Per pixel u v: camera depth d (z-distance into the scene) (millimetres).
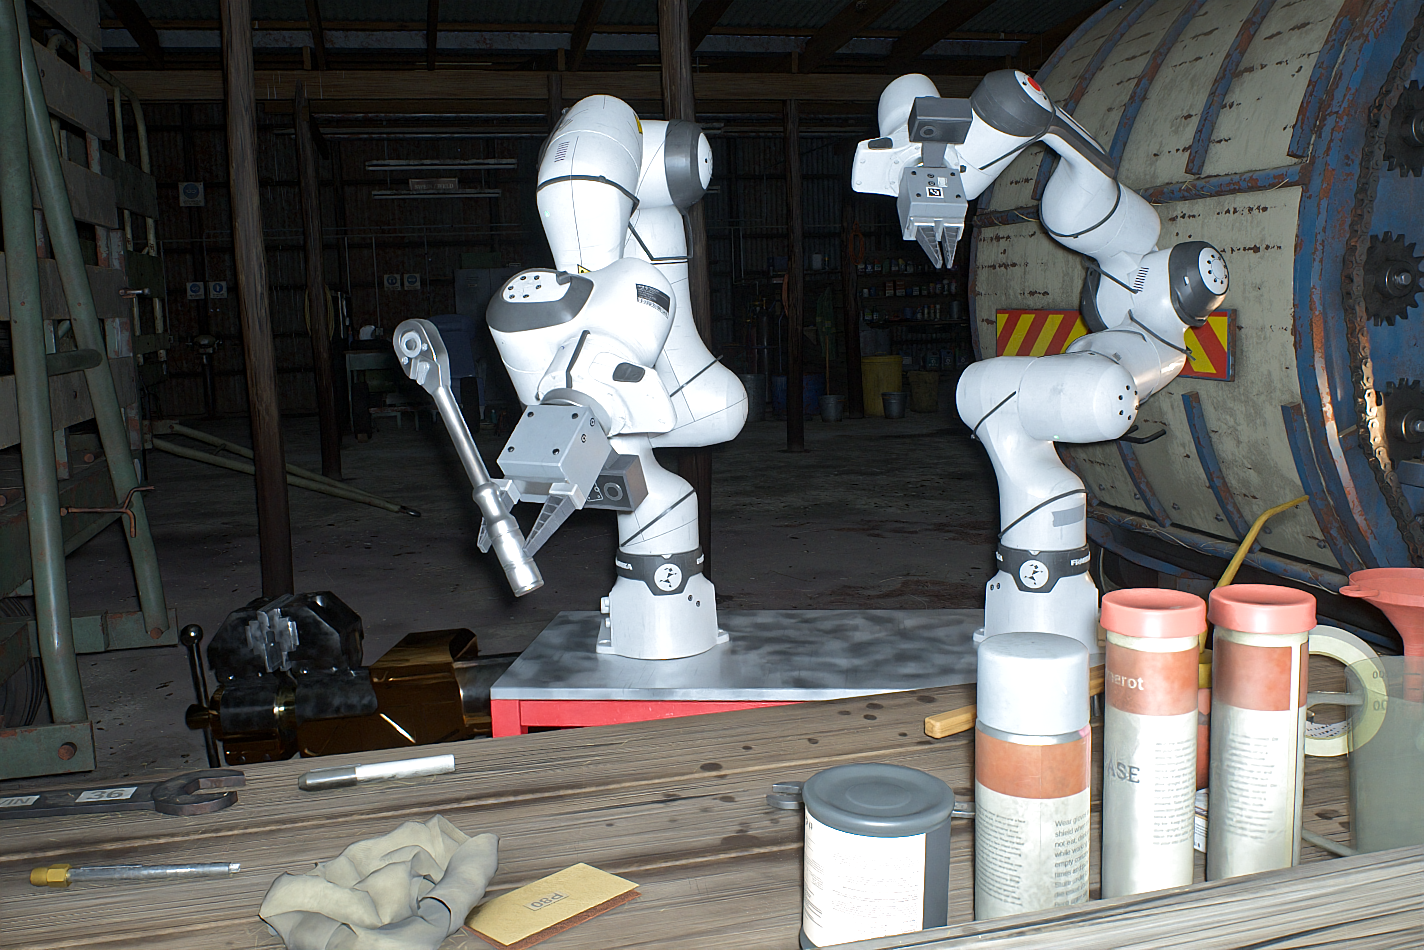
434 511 7861
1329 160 2000
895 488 8151
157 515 8070
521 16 8956
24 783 3444
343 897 827
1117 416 1526
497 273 15845
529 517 7521
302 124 9024
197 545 6966
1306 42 2139
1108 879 761
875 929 703
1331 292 2070
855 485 8336
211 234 15509
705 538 5263
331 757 1175
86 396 2982
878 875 698
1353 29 2032
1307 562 2396
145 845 990
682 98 4968
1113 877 756
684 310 1637
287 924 817
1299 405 2099
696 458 5188
